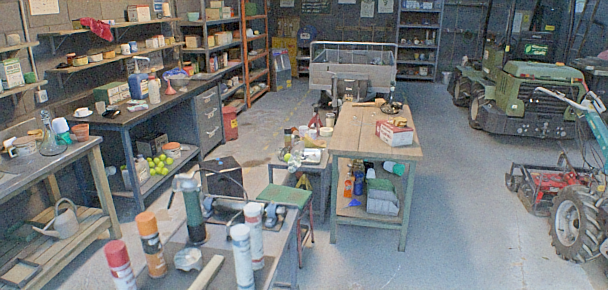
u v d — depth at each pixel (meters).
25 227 2.272
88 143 2.199
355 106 3.198
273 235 1.415
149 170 3.048
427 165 3.851
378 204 2.507
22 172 1.792
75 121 2.562
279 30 8.358
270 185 2.445
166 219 2.858
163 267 1.180
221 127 4.287
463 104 5.946
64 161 2.002
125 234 2.651
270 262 1.262
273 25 8.305
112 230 2.531
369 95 4.884
